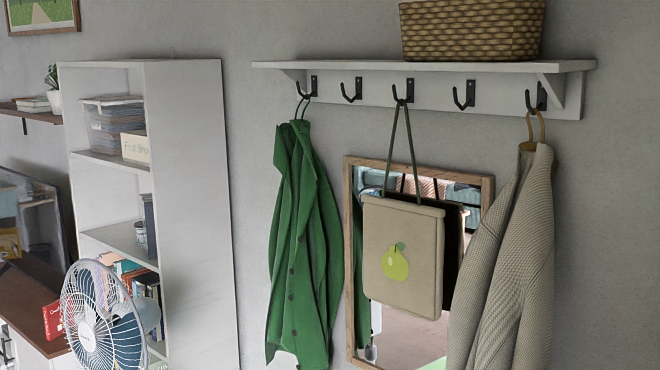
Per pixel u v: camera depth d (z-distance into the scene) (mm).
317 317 1782
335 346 1913
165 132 1948
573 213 1292
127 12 2469
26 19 3197
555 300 1355
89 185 2465
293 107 1859
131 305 1551
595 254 1273
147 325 1729
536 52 1228
